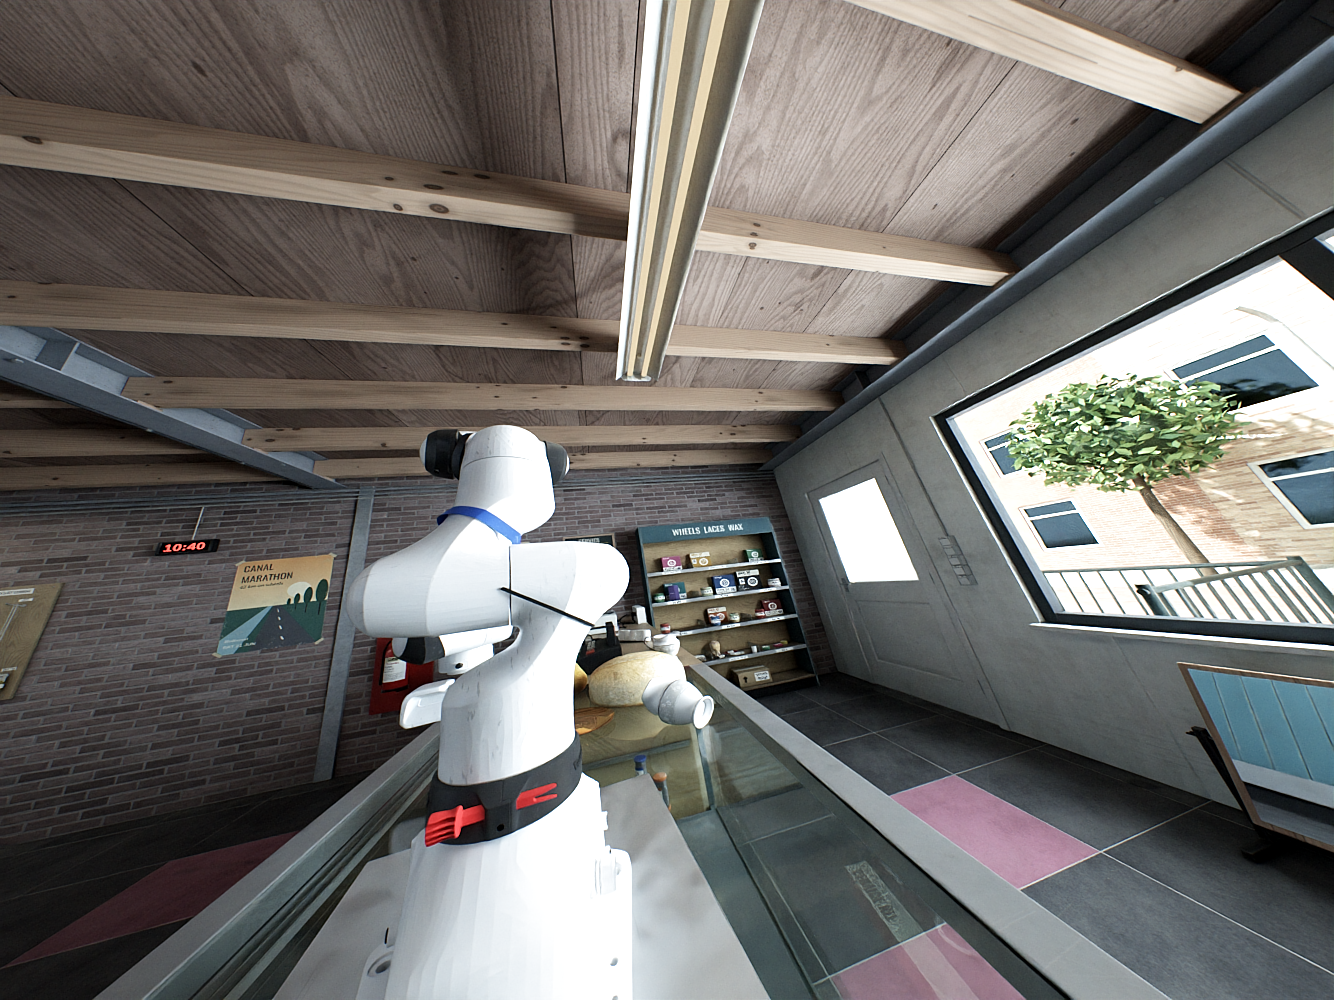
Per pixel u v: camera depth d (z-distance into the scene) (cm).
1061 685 165.6
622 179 113.0
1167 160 110.0
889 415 242.8
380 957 24.9
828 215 132.8
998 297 162.5
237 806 206.7
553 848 24.6
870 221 137.2
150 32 75.4
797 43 88.1
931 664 231.7
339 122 92.4
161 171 86.1
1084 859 109.7
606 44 84.6
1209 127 102.4
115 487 268.2
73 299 122.9
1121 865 106.2
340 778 227.1
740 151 109.3
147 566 253.2
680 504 361.1
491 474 41.1
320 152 95.0
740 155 110.4
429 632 31.0
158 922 128.2
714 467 387.8
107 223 108.4
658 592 318.8
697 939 24.2
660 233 111.8
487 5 77.0
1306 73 91.9
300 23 76.5
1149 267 128.0
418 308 151.3
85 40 75.4
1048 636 168.5
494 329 155.2
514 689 29.6
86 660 227.9
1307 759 99.0
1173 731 133.8
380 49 81.3
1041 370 164.0
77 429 206.7
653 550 333.6
